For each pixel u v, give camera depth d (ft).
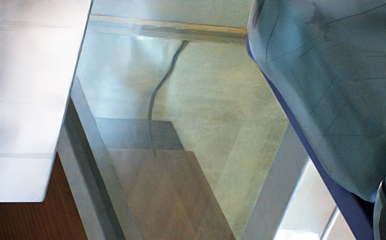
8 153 1.482
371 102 0.338
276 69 0.381
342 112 0.346
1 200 1.535
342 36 0.361
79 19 1.374
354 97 0.342
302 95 0.366
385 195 0.318
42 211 4.594
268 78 0.394
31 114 1.450
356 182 0.335
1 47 1.363
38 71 1.407
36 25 1.358
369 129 0.333
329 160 0.350
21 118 1.449
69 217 4.618
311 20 0.368
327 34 0.362
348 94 0.344
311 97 0.361
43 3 1.340
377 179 0.328
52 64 1.407
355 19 0.371
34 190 1.543
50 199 4.672
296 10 0.372
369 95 0.340
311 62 0.364
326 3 0.374
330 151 0.349
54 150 1.505
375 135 0.331
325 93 0.355
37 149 1.494
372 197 0.330
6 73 1.392
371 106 0.337
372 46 0.358
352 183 0.338
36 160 1.507
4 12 1.330
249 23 0.401
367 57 0.353
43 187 1.545
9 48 1.368
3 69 1.386
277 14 0.378
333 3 0.375
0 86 1.403
